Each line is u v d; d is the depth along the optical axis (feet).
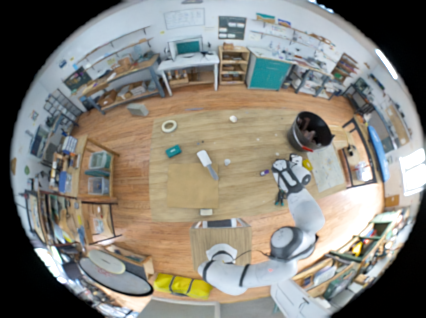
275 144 3.004
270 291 3.502
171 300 3.096
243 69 6.431
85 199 5.008
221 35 4.211
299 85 6.663
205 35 4.181
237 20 2.980
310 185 2.681
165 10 1.627
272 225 4.910
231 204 2.578
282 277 0.684
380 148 2.982
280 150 2.956
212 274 1.047
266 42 4.604
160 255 4.377
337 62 4.368
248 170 2.802
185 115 3.258
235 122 3.185
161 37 3.733
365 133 3.596
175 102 6.964
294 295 1.718
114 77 4.218
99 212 4.131
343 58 3.585
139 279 2.671
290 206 1.390
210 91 7.251
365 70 3.243
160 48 4.592
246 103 6.928
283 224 4.903
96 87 4.221
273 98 7.167
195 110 6.725
